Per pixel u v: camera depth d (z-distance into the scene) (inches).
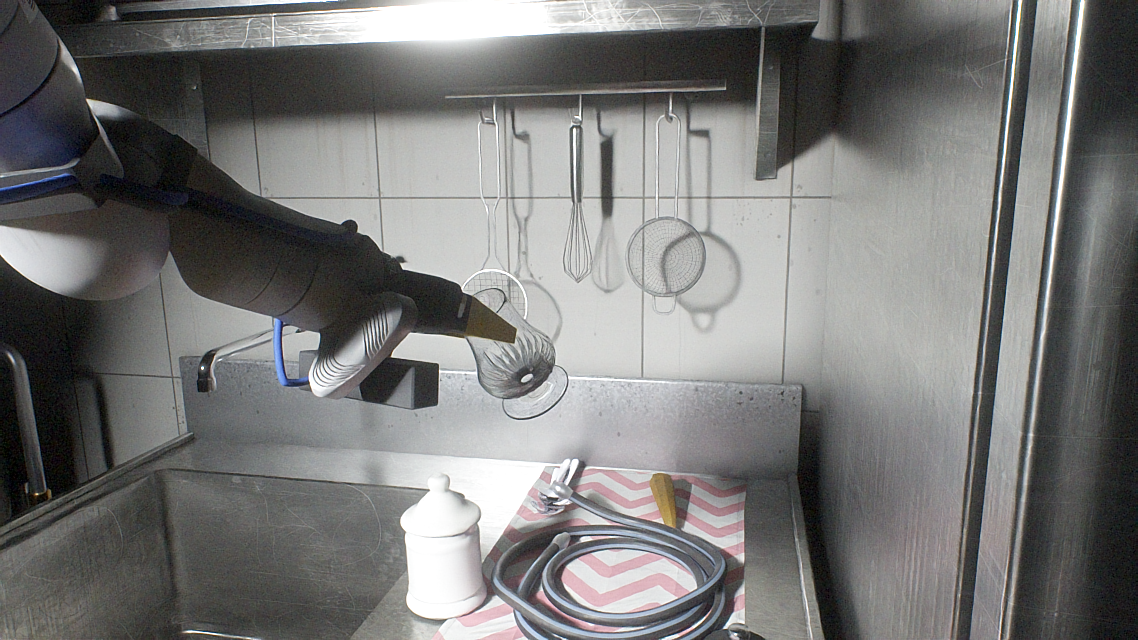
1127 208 11.65
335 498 44.62
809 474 44.10
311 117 45.96
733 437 43.93
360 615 45.94
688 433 44.44
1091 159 11.61
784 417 43.09
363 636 29.75
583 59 42.00
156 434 53.05
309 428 49.67
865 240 28.71
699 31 37.75
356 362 19.46
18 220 13.77
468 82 43.57
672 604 30.00
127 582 44.56
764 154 40.84
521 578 33.71
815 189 40.88
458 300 21.92
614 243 43.72
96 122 13.94
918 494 19.19
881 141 26.07
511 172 44.12
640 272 43.75
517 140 43.67
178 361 51.46
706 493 42.12
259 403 50.07
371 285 20.29
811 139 40.42
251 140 47.08
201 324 50.50
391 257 21.90
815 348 42.58
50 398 54.31
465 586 30.85
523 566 34.69
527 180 44.02
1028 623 13.23
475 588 31.26
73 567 40.87
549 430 46.21
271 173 47.25
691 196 42.30
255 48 33.45
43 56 12.45
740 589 32.66
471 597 31.17
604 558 35.33
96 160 13.52
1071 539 12.80
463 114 44.01
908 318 20.99
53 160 13.22
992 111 14.46
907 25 22.47
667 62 41.13
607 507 40.54
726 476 44.43
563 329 45.39
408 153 45.17
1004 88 13.89
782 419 43.14
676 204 39.24
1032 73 12.83
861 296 29.20
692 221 42.56
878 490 24.48
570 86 40.47
